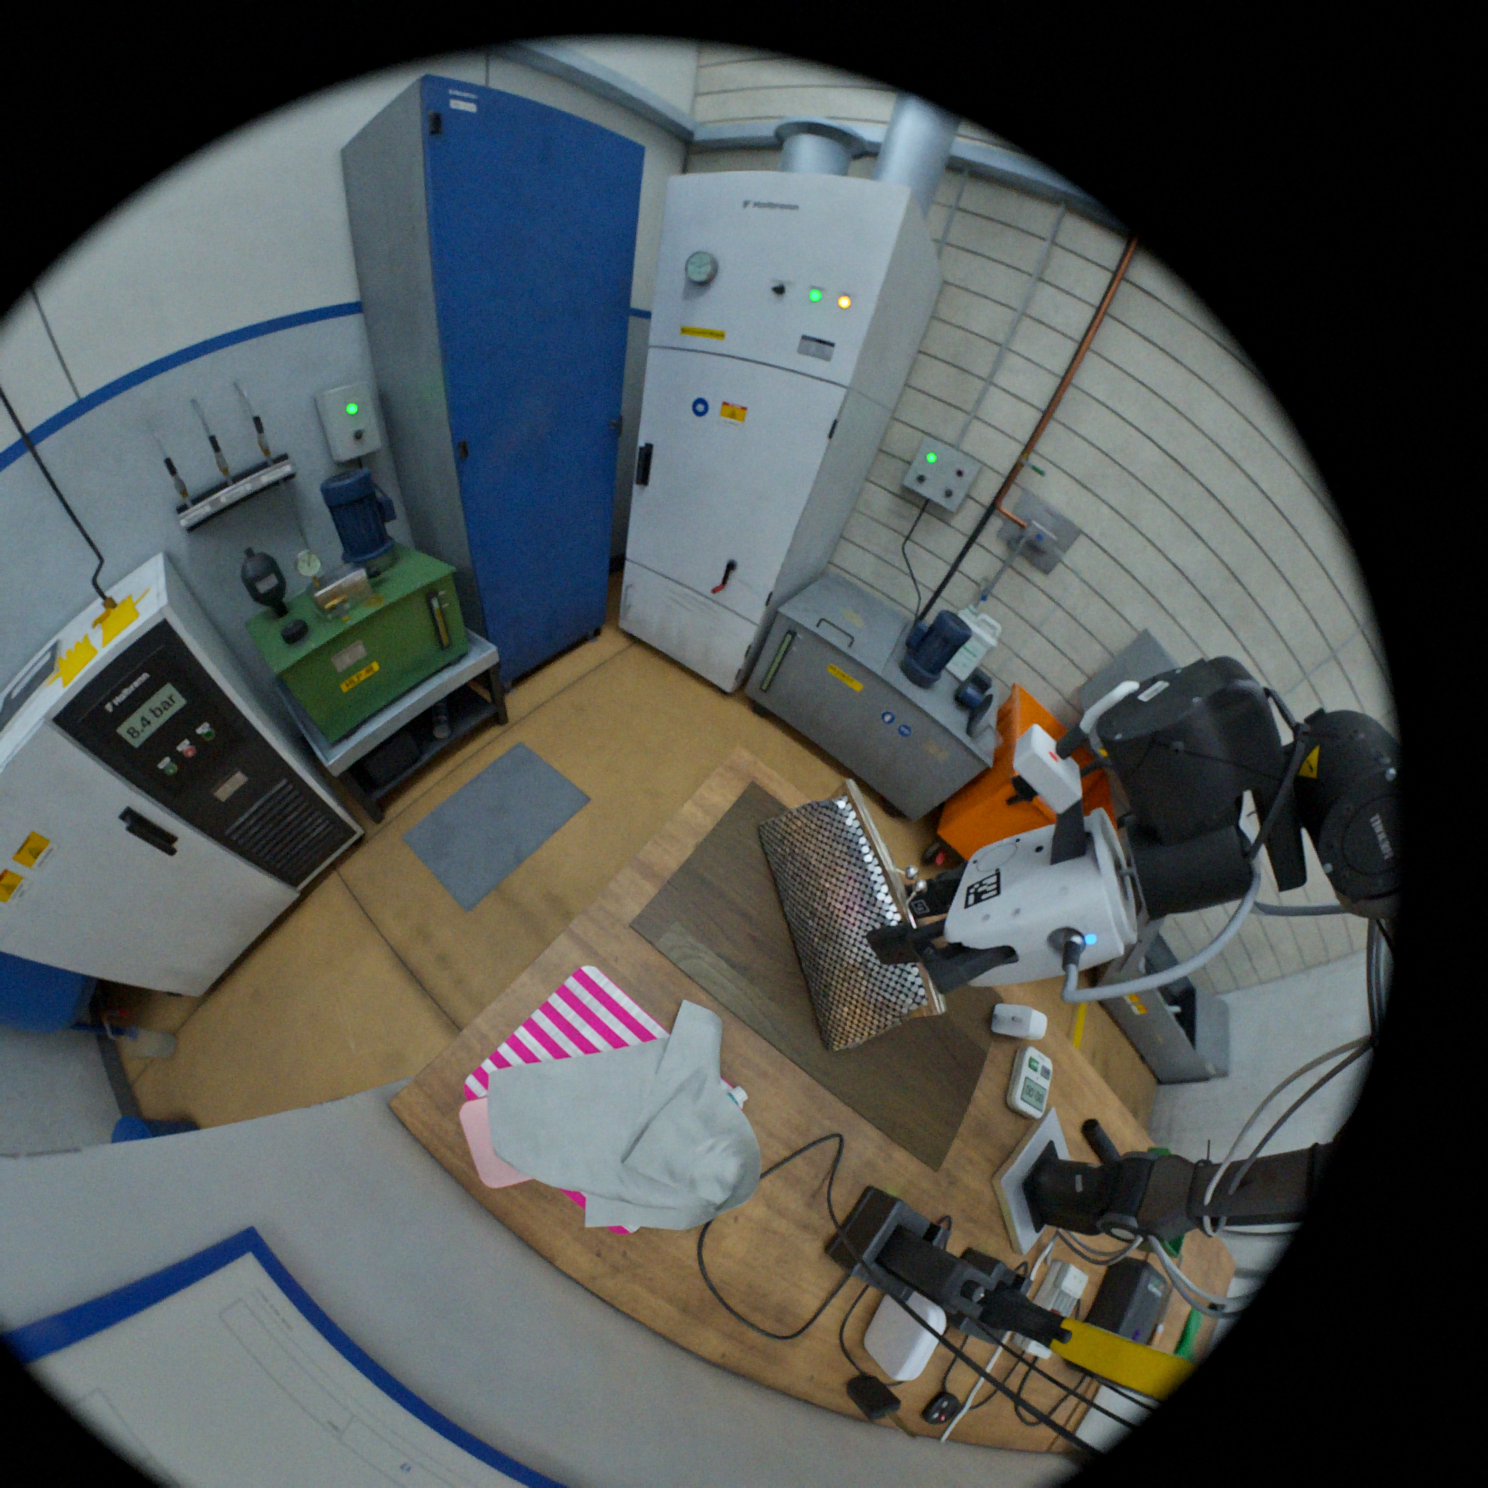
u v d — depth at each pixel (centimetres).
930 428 80.2
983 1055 30.5
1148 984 7.1
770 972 34.8
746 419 80.1
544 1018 32.1
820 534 117.1
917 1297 16.2
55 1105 40.7
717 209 30.2
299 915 116.1
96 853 46.9
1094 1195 13.9
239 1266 6.5
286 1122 16.3
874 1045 31.6
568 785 146.6
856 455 89.6
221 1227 7.5
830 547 138.2
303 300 34.4
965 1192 23.6
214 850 76.0
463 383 60.4
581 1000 33.0
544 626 152.7
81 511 31.5
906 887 26.5
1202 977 78.9
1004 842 19.3
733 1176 25.9
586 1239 23.4
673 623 160.8
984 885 17.9
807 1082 30.4
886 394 71.0
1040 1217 18.9
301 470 72.6
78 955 47.9
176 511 52.7
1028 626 102.4
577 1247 23.0
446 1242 17.5
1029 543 82.3
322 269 30.0
